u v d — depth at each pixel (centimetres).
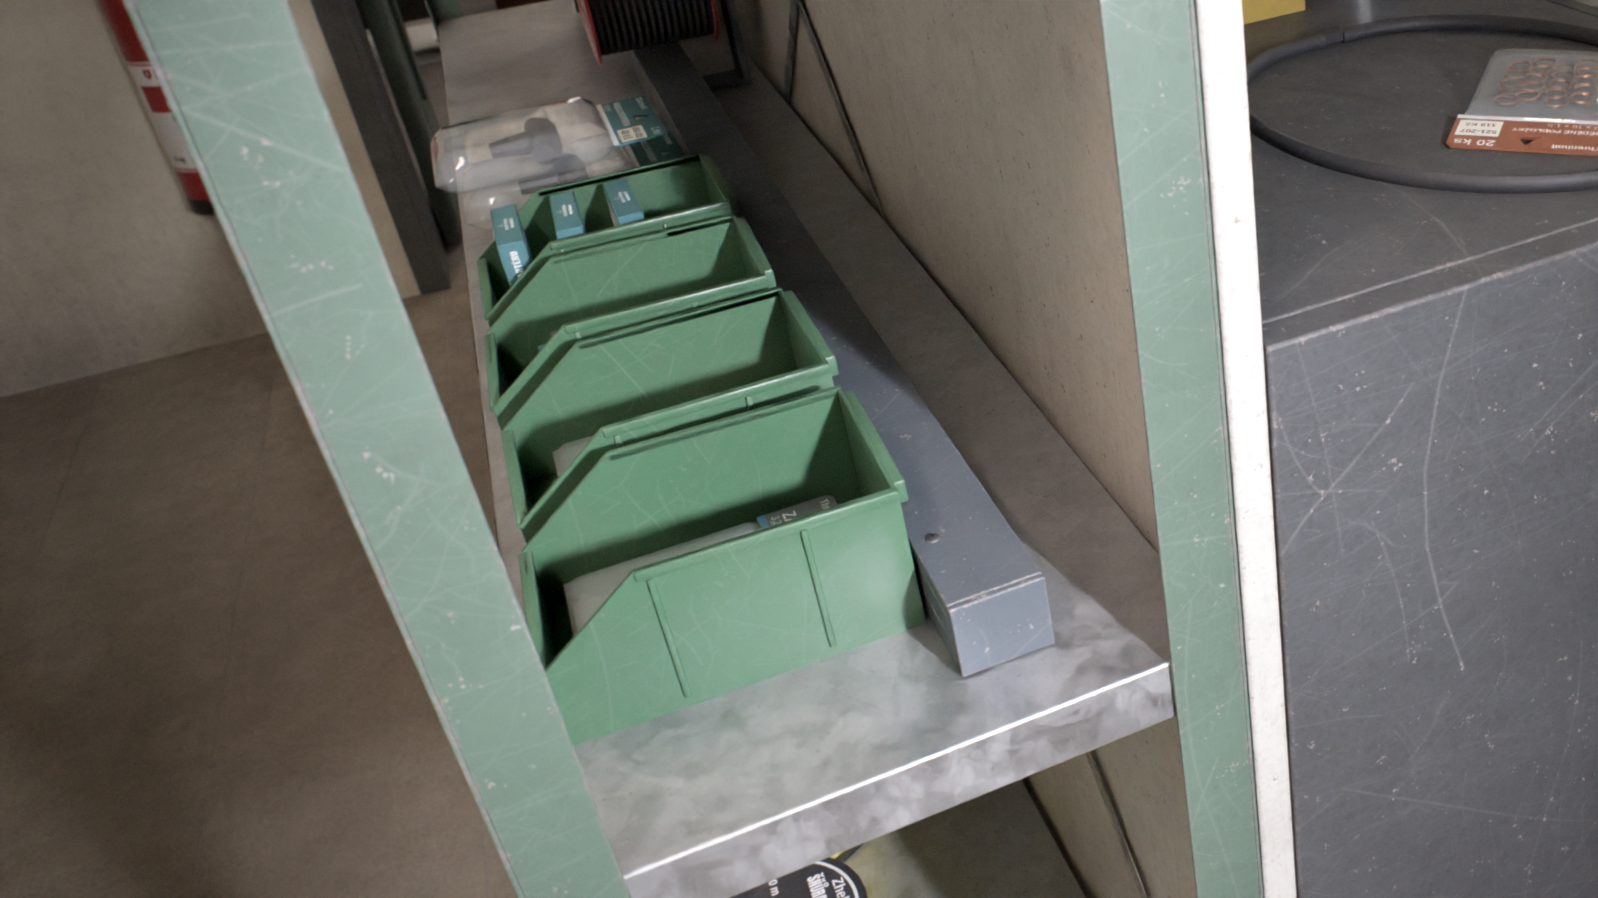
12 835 169.5
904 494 63.8
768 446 70.8
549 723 50.3
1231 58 51.6
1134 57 49.7
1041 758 61.7
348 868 160.6
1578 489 69.6
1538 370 65.0
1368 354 60.2
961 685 62.6
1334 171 73.0
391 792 170.5
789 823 57.2
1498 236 64.8
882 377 79.3
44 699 191.1
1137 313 54.1
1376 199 69.5
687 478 69.6
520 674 49.1
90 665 196.7
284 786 172.9
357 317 42.2
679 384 81.3
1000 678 62.7
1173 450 57.5
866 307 95.7
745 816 56.9
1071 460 77.4
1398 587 66.9
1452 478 65.4
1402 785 73.1
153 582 212.8
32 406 266.2
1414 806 74.2
